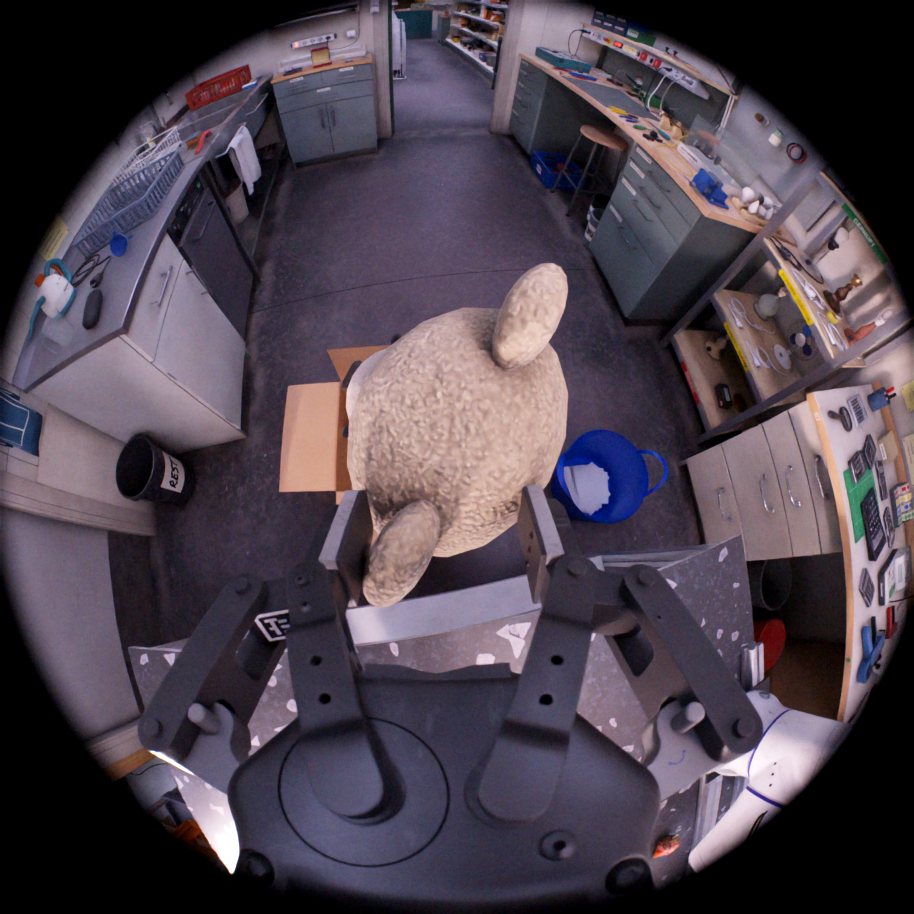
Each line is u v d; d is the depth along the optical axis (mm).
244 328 1479
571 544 103
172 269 804
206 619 71
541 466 125
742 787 389
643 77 1185
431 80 2754
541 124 1751
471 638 513
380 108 1838
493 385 118
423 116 2331
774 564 1237
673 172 917
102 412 848
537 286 101
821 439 661
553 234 1888
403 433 119
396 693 61
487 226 1861
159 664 440
